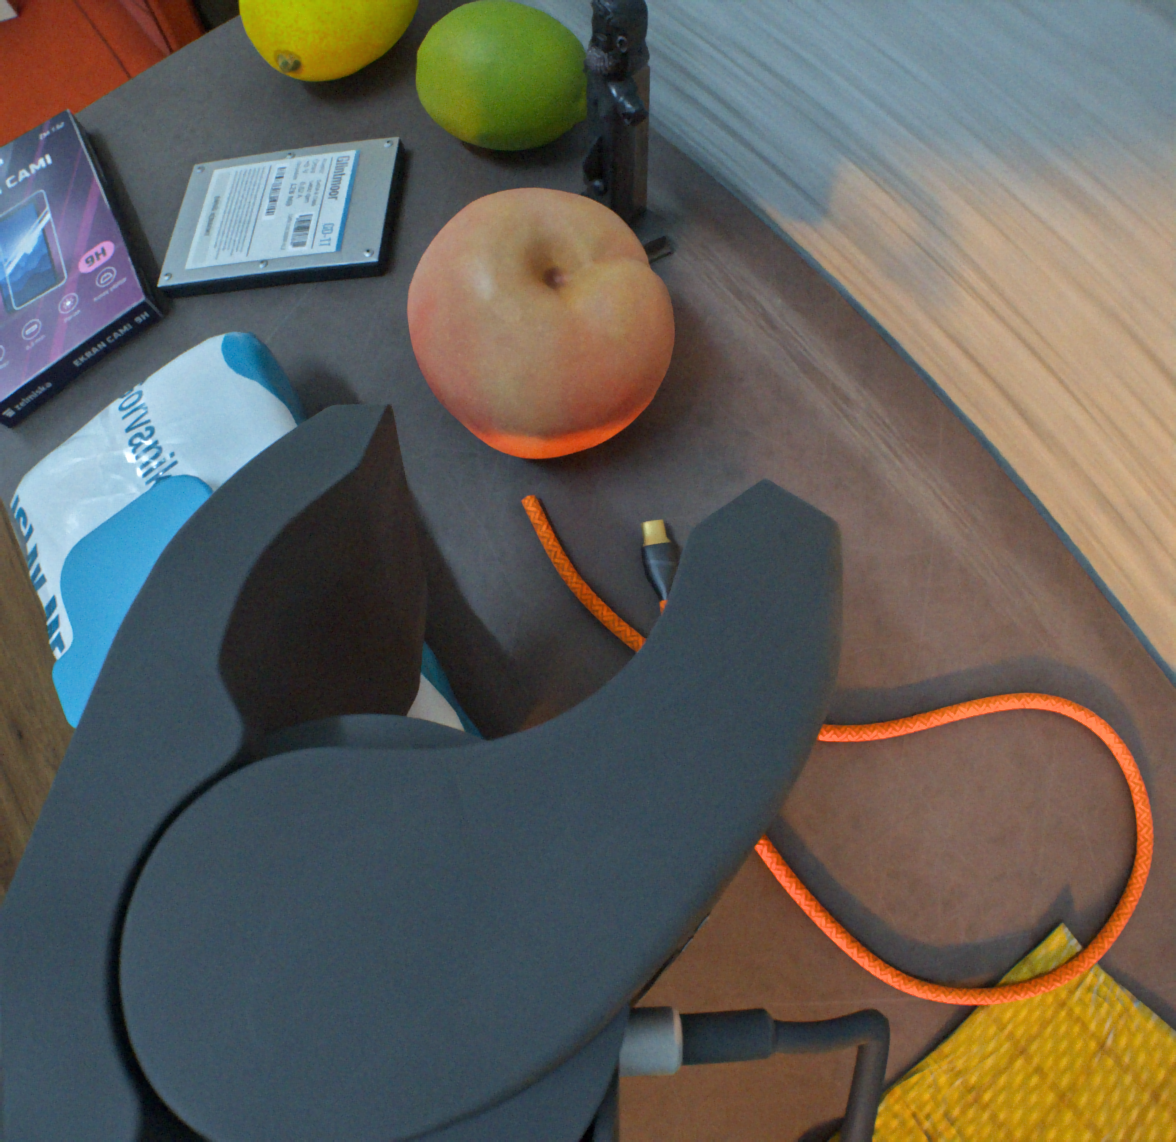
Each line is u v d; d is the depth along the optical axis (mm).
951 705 220
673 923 68
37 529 197
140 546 179
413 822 74
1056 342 193
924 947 203
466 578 240
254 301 273
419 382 259
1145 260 151
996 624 229
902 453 246
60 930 62
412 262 274
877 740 221
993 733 219
